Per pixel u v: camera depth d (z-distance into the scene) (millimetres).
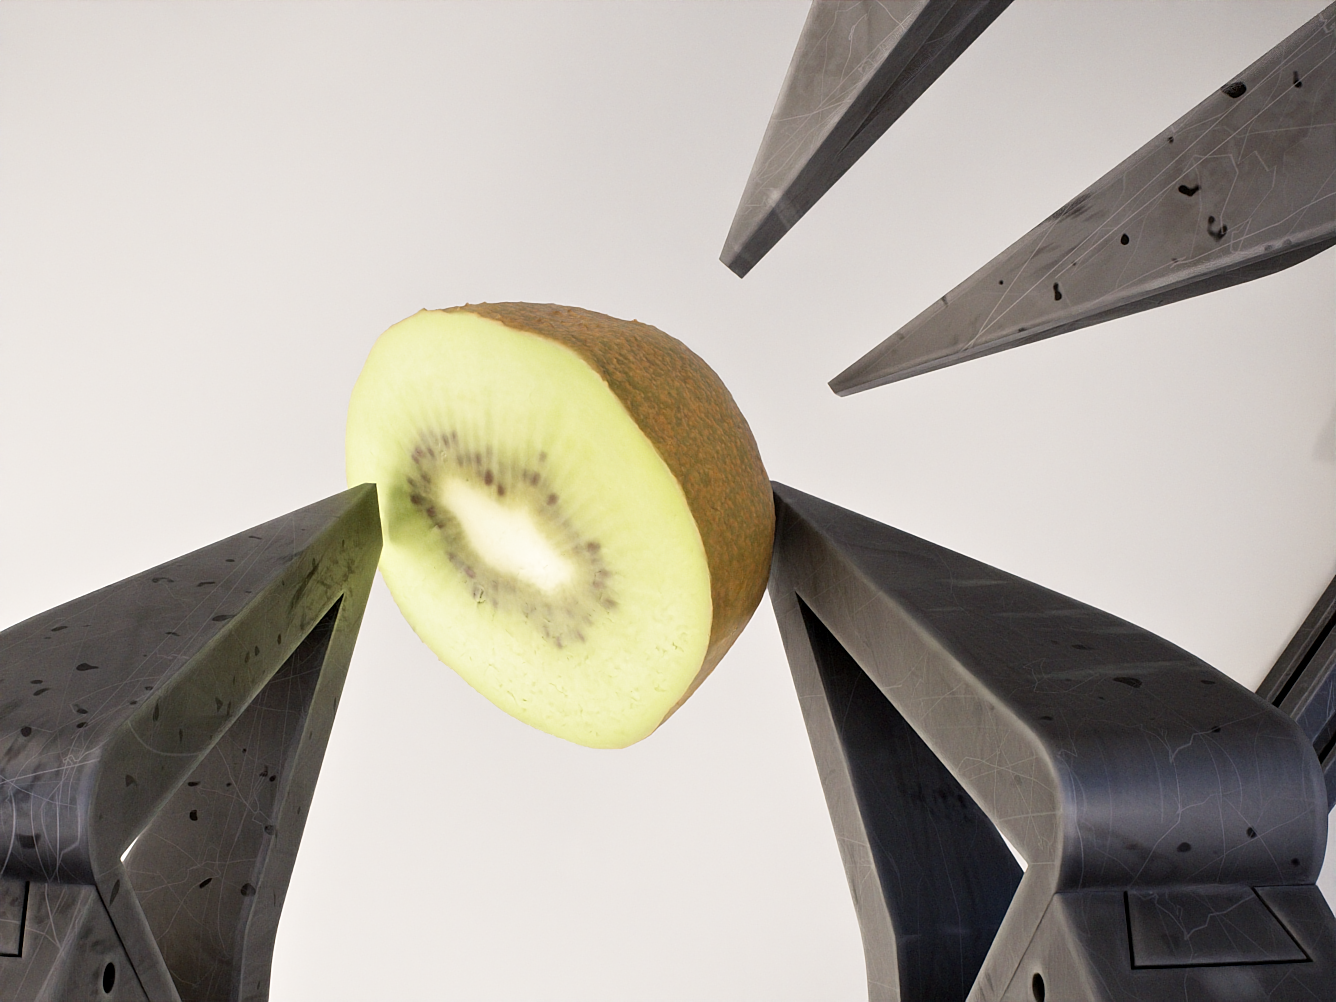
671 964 367
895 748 116
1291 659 352
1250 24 370
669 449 113
